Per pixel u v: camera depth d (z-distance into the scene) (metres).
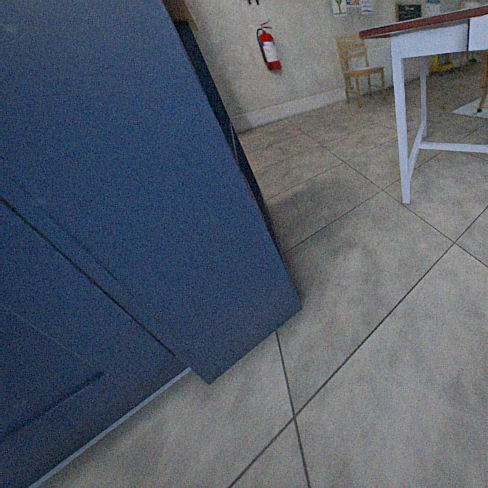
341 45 2.794
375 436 0.374
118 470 0.380
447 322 0.509
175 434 0.409
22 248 0.260
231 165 0.381
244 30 2.106
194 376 0.484
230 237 0.413
